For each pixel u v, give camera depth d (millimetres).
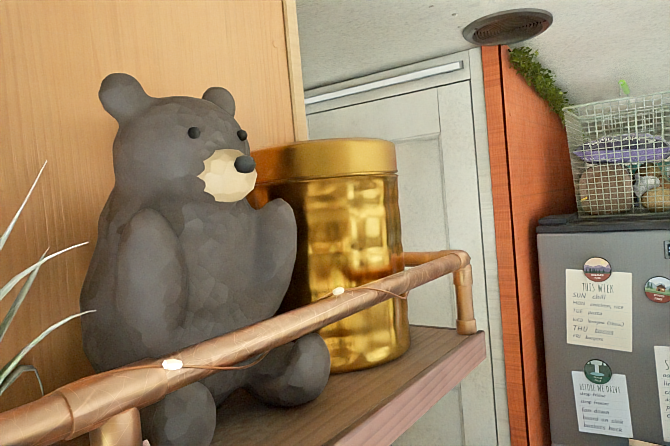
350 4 817
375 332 337
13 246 284
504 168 1046
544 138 1291
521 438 1074
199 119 243
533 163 1193
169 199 242
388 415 276
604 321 1037
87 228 319
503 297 1070
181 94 383
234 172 235
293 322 224
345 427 254
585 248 1047
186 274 235
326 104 1306
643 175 1199
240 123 431
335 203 325
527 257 1116
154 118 239
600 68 1198
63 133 310
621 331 1021
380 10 854
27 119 294
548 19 919
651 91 1307
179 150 236
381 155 341
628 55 1126
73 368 308
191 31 393
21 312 286
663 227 964
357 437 251
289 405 277
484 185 1082
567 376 1089
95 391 151
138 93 247
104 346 240
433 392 322
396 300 350
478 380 1127
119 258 220
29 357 288
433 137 1148
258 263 272
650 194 1090
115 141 246
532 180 1179
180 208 242
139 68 355
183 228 240
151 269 215
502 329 1079
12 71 288
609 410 1046
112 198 250
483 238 1093
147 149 235
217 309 249
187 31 390
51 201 302
